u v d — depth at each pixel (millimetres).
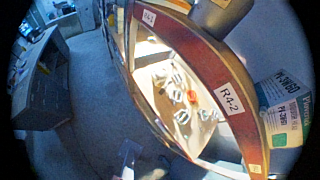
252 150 60
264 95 100
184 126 446
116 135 1021
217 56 83
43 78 312
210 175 330
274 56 125
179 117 464
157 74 446
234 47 309
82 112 934
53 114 385
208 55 93
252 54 235
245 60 285
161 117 428
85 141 746
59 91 610
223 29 113
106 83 1350
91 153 696
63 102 642
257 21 125
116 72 1534
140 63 1085
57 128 549
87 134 819
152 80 523
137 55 531
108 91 1301
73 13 846
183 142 394
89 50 1504
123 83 1345
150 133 1232
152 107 439
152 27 148
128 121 1205
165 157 1062
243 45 258
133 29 241
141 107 814
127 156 676
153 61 1099
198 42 94
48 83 396
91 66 1359
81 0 715
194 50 106
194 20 132
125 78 901
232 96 85
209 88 113
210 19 107
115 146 926
